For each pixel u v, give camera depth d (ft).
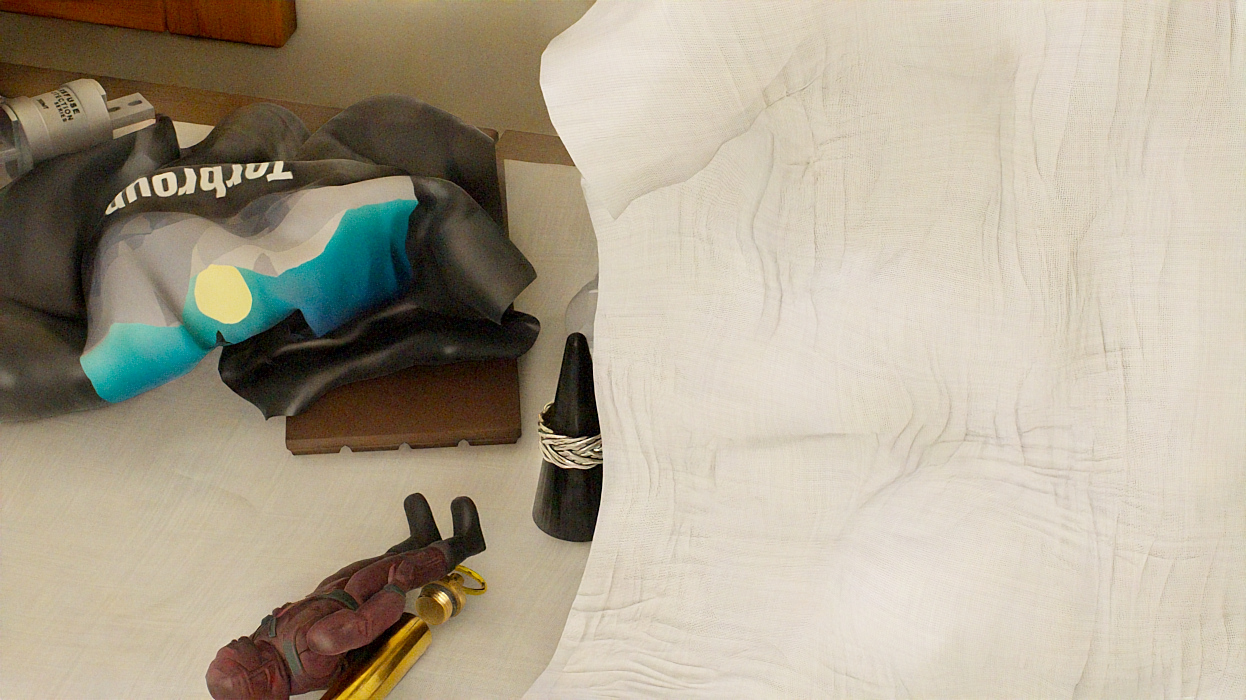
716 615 3.242
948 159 3.029
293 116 3.993
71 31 4.668
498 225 3.896
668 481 3.289
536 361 3.742
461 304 3.673
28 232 3.803
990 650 3.086
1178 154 2.932
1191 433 3.000
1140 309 2.983
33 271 3.796
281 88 4.621
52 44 4.688
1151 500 3.029
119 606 3.413
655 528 3.292
